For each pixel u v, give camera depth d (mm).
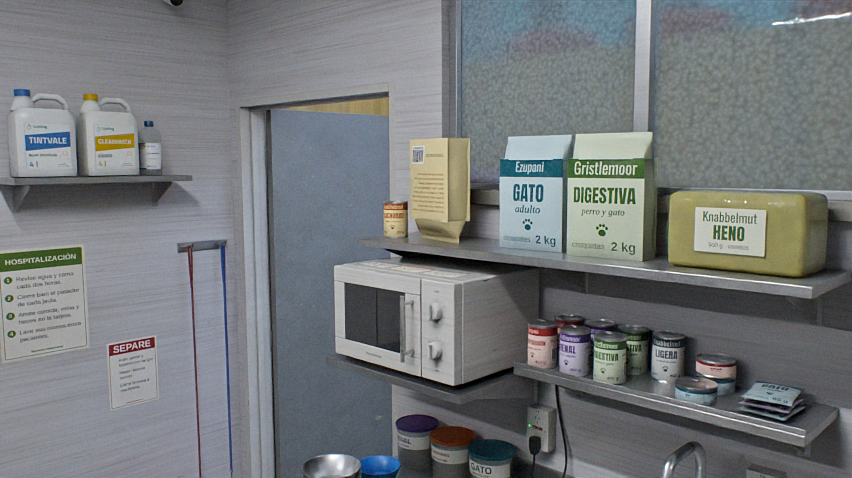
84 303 2668
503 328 1858
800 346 1530
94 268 2687
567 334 1700
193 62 2916
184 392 2988
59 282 2599
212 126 2997
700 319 1679
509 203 1833
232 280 3116
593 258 1650
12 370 2508
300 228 3203
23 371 2534
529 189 1785
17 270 2496
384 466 2175
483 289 1787
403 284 1827
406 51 2285
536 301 1958
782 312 1550
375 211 3512
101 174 2513
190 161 2937
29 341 2540
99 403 2736
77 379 2670
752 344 1600
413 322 1813
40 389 2579
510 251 1787
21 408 2538
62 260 2601
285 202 3137
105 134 2512
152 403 2890
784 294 1297
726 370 1558
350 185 3389
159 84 2820
